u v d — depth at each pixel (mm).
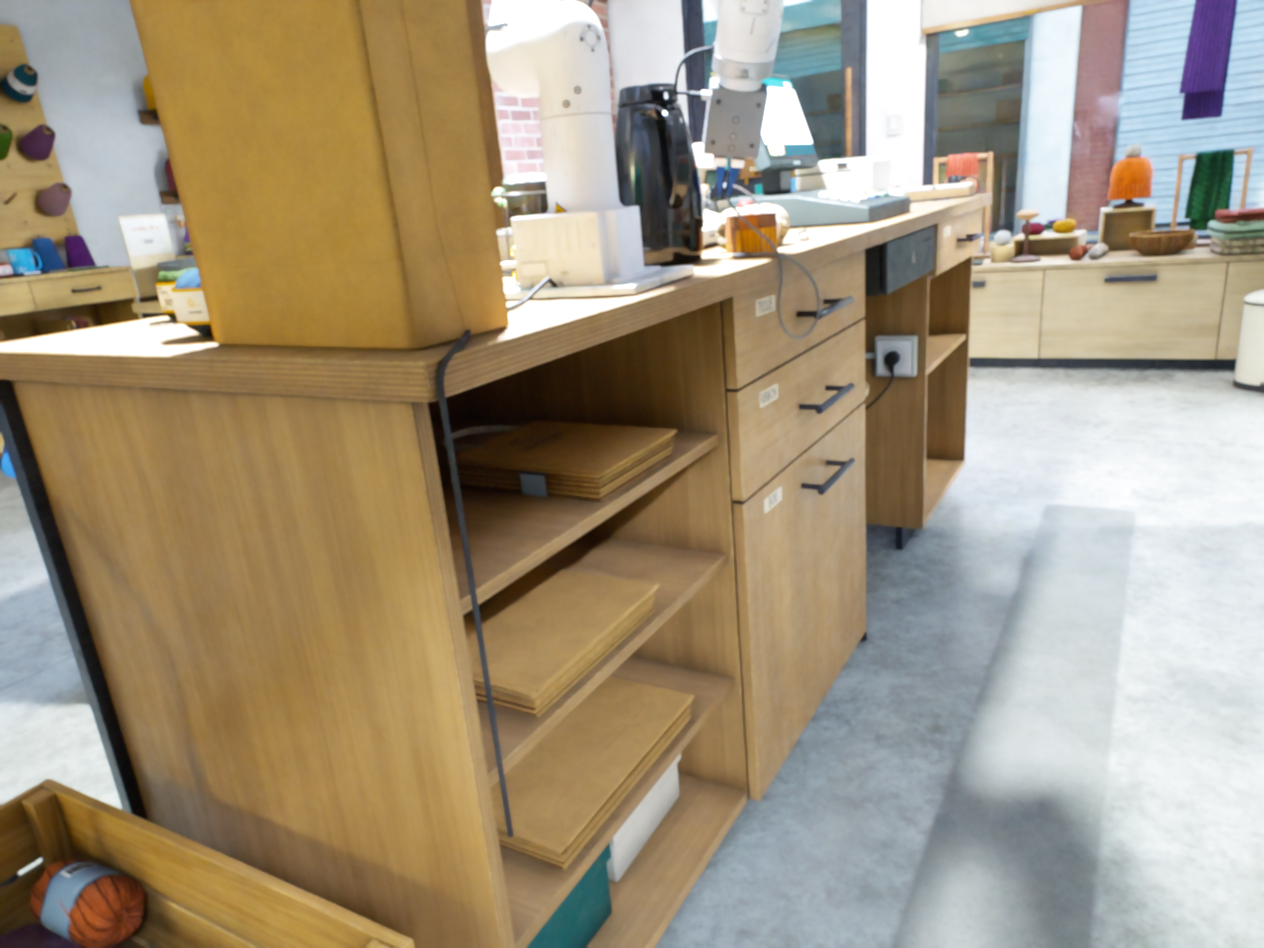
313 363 692
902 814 1450
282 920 845
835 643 1670
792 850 1394
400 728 822
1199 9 3863
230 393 790
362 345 721
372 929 777
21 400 973
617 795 1070
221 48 699
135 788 1135
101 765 1798
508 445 1108
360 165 661
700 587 1194
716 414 1200
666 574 1215
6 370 927
